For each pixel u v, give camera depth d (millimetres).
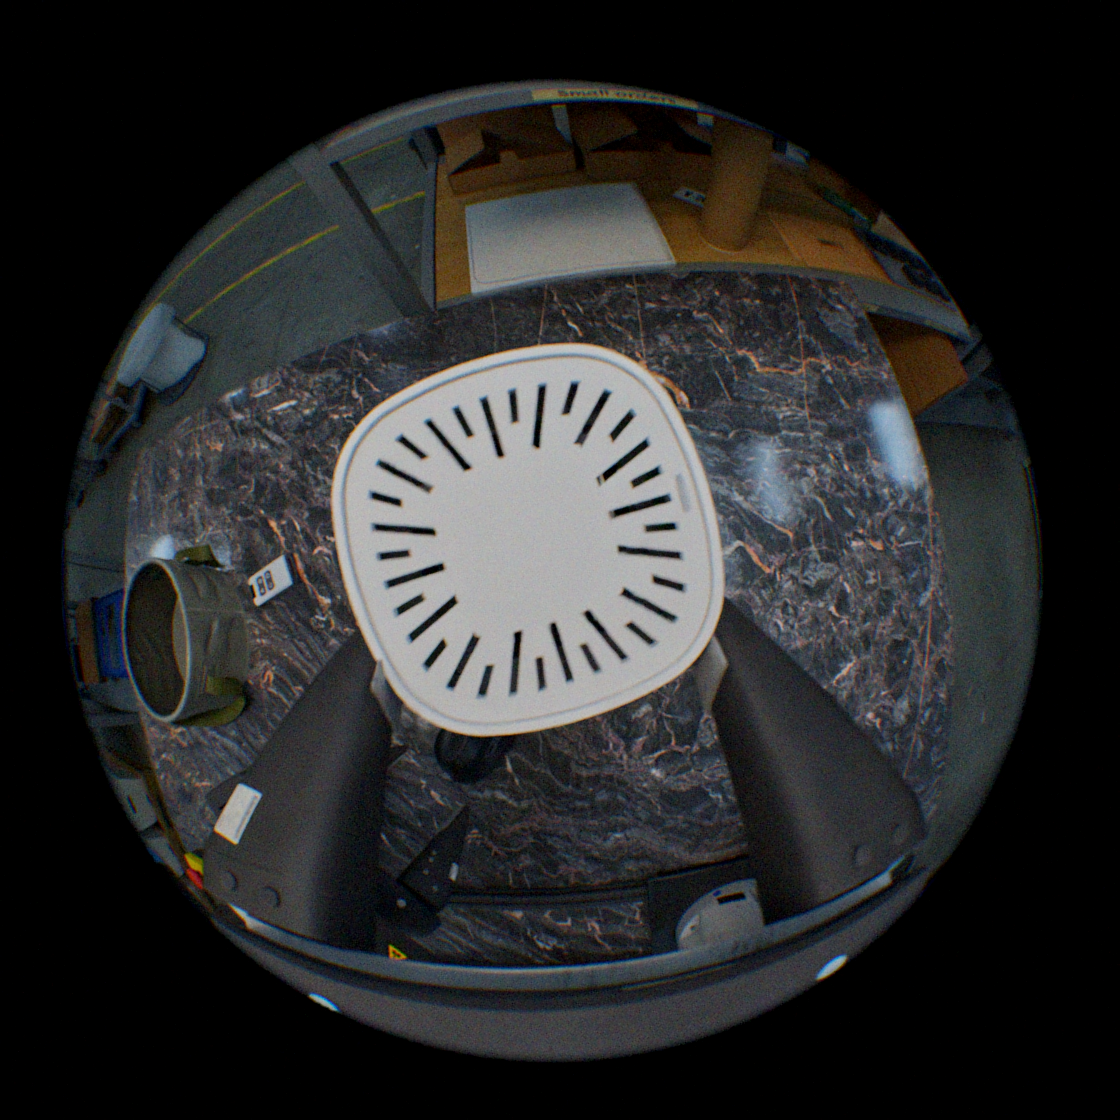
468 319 467
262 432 489
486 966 389
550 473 104
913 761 365
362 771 84
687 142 587
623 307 448
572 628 107
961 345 565
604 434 103
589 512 105
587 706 108
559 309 456
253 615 467
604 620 107
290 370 493
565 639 107
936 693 369
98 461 1593
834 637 394
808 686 89
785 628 402
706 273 442
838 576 399
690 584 107
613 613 107
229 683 410
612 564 106
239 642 446
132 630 398
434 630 106
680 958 53
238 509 483
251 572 472
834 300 421
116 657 1353
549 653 107
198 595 395
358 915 62
